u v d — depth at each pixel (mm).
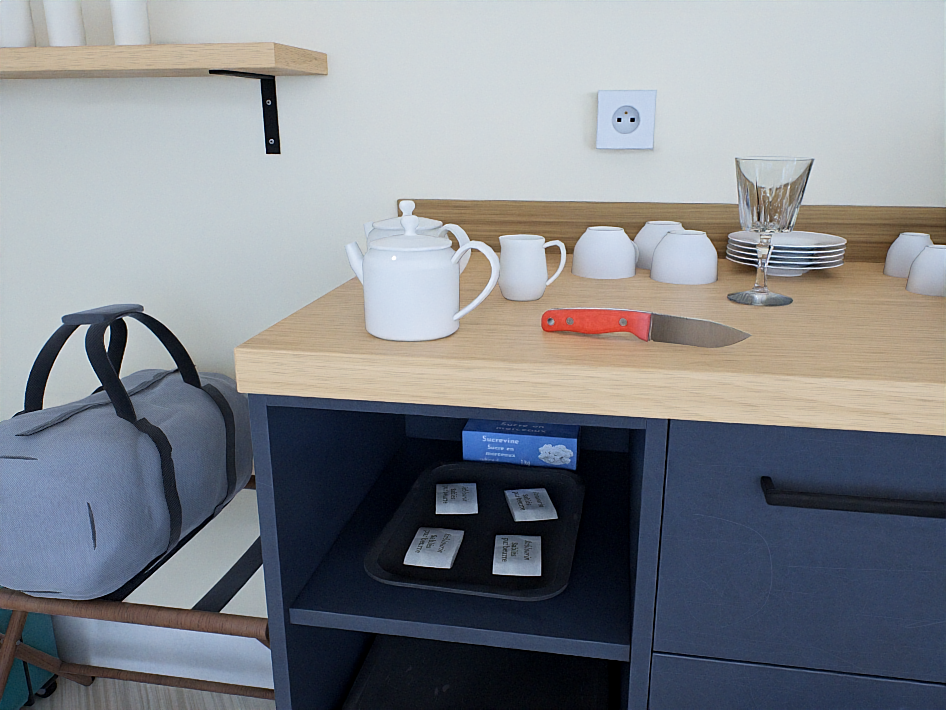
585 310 769
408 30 1206
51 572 974
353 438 1048
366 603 866
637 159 1200
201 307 1403
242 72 1153
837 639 739
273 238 1342
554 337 773
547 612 849
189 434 1138
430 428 1305
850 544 711
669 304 907
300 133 1282
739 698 776
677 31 1140
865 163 1145
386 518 1049
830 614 733
